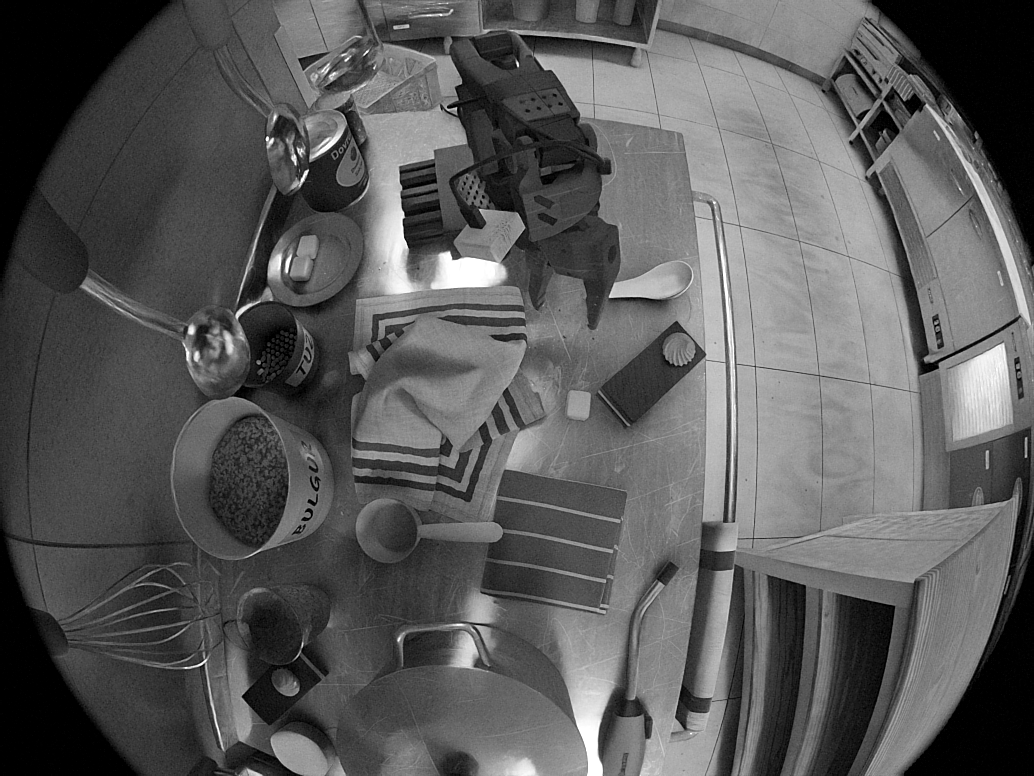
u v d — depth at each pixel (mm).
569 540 458
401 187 555
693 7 1595
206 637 393
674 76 1735
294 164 264
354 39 1507
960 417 1082
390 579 454
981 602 385
